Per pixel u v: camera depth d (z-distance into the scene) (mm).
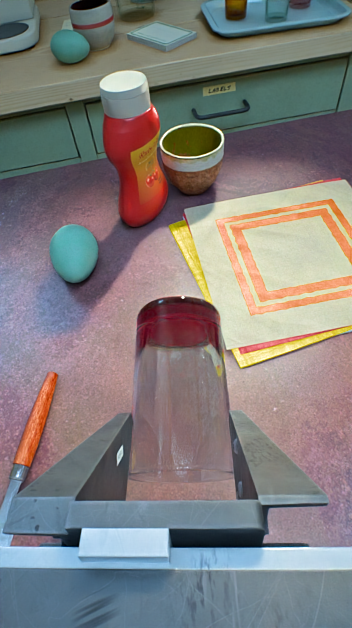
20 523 107
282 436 357
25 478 349
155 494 337
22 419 390
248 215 533
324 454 344
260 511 101
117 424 184
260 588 91
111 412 386
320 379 386
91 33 798
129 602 92
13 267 521
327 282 452
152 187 507
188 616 89
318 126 656
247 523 98
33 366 426
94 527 100
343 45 805
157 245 520
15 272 515
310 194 547
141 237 532
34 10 963
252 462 131
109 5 787
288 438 355
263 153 623
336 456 342
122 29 906
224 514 100
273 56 798
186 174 524
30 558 101
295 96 906
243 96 884
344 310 427
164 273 489
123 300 470
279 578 93
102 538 98
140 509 103
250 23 848
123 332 442
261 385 388
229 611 89
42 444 373
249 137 654
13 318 469
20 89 762
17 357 435
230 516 100
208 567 96
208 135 556
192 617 88
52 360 429
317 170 585
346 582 91
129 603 91
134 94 407
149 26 869
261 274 468
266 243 498
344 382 382
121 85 410
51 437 377
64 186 620
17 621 90
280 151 622
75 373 416
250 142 645
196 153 583
